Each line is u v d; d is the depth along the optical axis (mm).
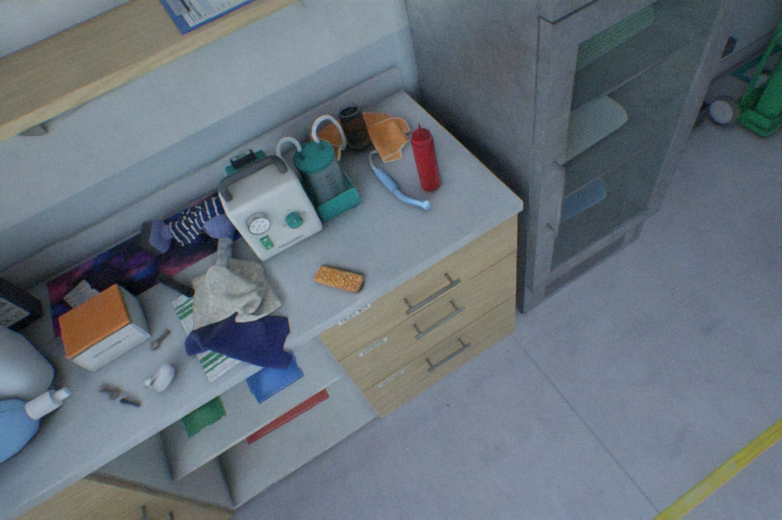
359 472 1770
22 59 957
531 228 1414
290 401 1453
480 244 1272
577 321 1944
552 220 1391
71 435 1060
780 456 1561
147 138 1244
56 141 1139
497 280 1471
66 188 1224
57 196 1226
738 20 2308
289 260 1226
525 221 1420
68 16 993
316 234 1259
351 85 1450
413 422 1837
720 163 2250
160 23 938
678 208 2154
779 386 1676
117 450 1033
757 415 1638
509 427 1764
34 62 940
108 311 1125
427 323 1424
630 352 1836
